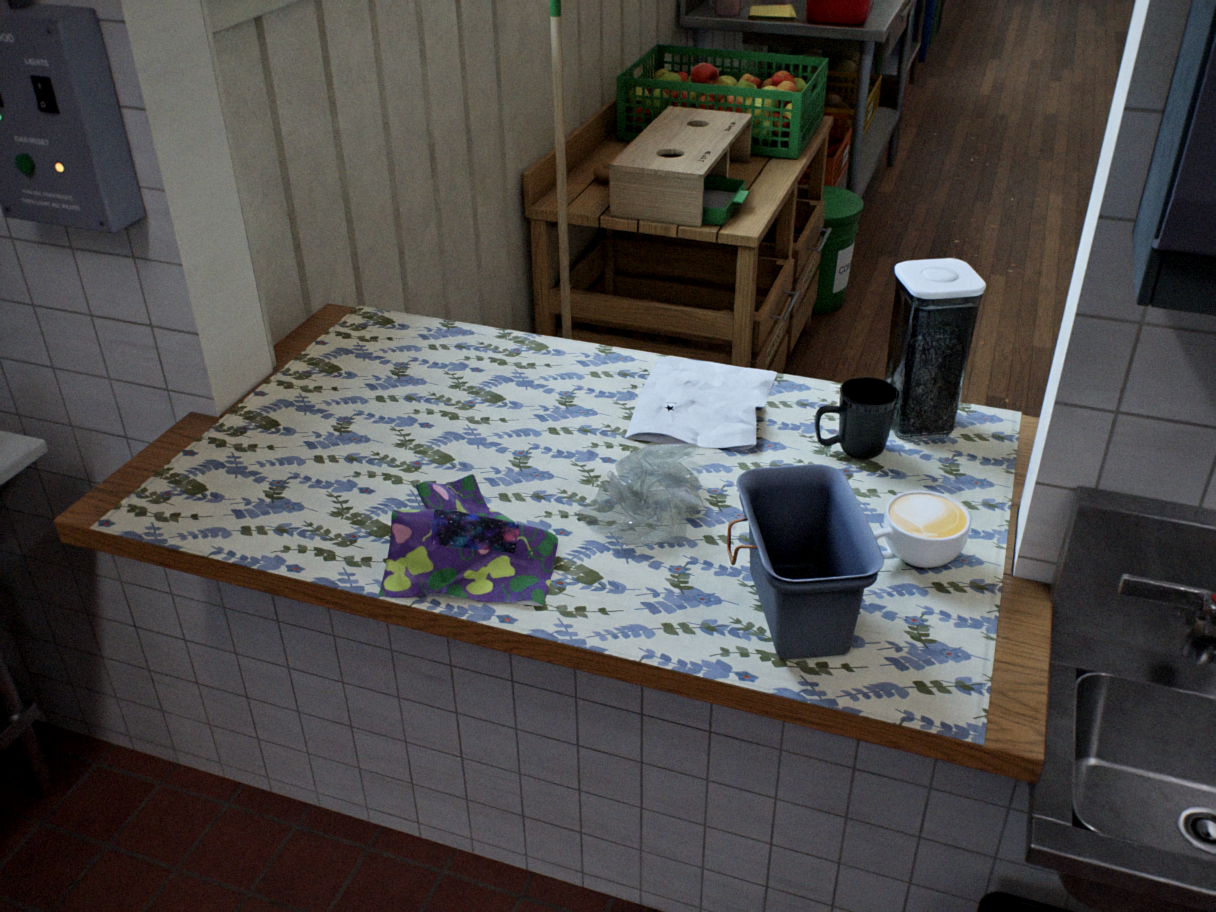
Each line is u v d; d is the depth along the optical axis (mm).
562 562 1462
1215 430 1251
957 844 1719
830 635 1290
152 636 2146
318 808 2255
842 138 4518
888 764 1680
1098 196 1215
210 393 1751
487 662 1863
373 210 2293
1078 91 6221
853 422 1610
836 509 1358
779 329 3257
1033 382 3615
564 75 3108
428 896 2088
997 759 1208
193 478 1627
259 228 1951
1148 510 1294
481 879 2117
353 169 2196
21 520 2092
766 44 4325
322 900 2083
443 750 2027
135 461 1666
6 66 1461
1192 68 953
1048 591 1408
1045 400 1446
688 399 1779
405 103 2337
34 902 2085
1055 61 6725
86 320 1759
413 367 1890
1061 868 1149
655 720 1800
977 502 1562
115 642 2199
